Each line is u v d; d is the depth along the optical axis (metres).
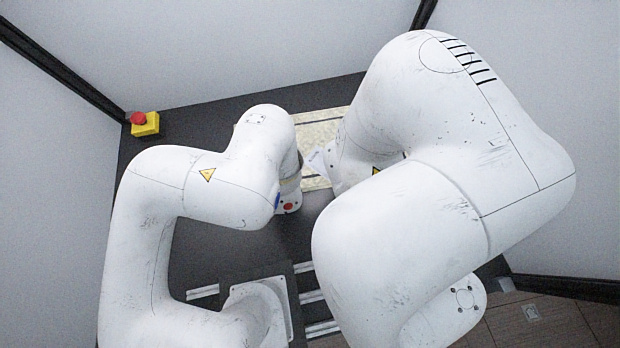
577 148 0.357
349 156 0.263
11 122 0.431
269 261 0.551
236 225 0.224
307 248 0.560
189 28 0.525
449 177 0.121
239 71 0.666
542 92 0.388
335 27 0.605
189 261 0.556
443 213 0.112
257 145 0.235
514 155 0.121
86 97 0.598
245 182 0.215
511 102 0.130
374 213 0.117
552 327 1.165
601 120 0.323
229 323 0.268
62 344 0.435
